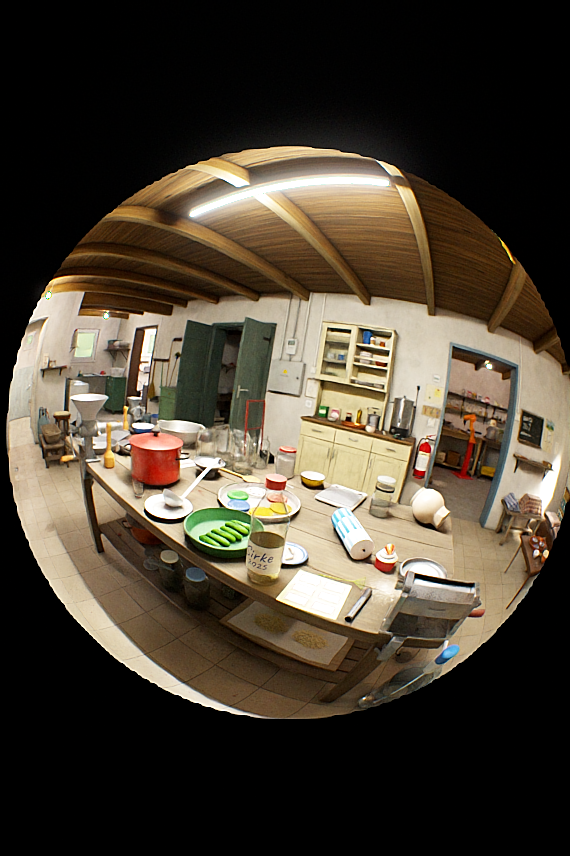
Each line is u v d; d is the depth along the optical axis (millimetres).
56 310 2350
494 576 1601
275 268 2648
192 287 3605
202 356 4171
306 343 3571
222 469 1327
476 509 3261
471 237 951
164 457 978
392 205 1039
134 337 5449
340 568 716
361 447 2915
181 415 4086
